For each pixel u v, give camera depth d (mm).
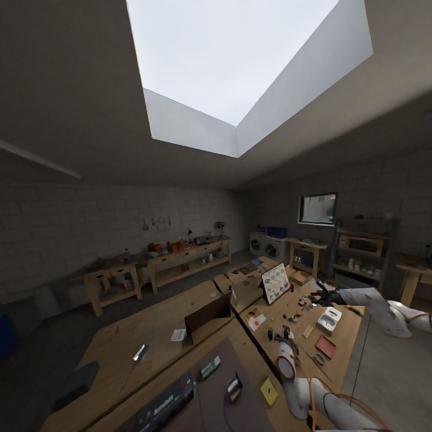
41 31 343
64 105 569
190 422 483
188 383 558
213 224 3390
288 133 938
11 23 326
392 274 1684
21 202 1607
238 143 1277
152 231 2522
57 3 301
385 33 404
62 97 532
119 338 846
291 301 1051
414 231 1483
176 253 2283
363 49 477
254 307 1018
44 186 1693
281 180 2799
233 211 3743
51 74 445
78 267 1994
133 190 2266
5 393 1073
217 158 1302
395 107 748
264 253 3267
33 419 919
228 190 3521
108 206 2099
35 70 430
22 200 1610
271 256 2999
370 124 903
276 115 846
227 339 778
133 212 2313
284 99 780
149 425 455
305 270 2405
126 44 382
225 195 3486
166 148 1020
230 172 1854
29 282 1735
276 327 839
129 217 2288
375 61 485
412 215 1479
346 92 616
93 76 462
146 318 992
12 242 1612
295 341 745
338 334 766
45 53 389
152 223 2481
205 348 745
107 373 662
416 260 1357
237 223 3911
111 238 2182
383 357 1118
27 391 1075
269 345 735
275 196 3245
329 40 557
